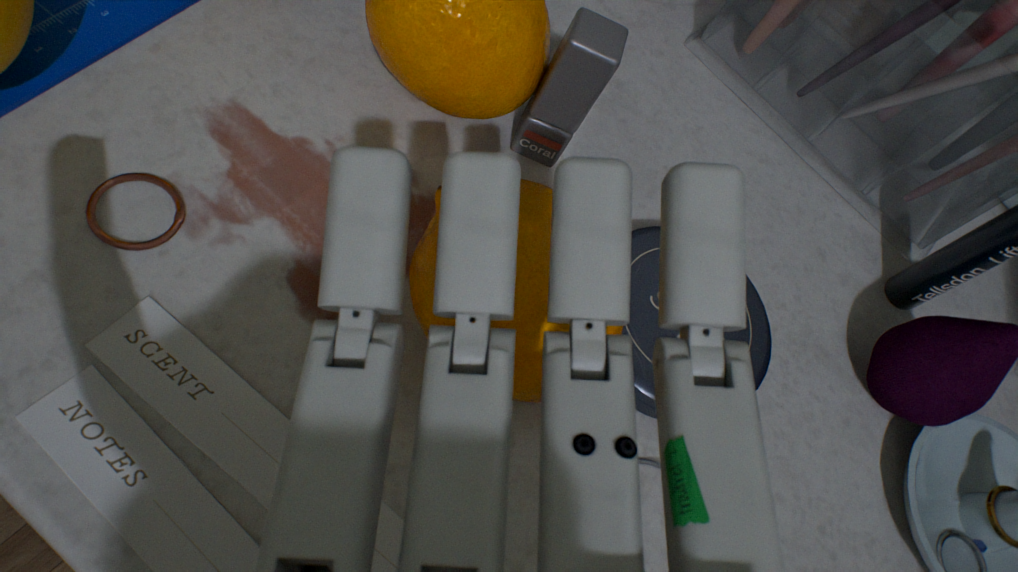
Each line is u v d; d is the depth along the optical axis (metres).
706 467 0.112
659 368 0.127
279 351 0.226
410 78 0.253
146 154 0.240
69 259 0.218
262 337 0.226
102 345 0.209
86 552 0.188
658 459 0.251
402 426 0.228
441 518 0.106
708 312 0.125
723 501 0.109
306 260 0.242
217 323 0.224
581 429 0.115
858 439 0.281
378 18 0.243
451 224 0.127
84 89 0.243
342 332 0.126
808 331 0.297
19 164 0.226
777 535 0.107
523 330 0.192
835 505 0.265
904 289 0.310
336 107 0.272
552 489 0.110
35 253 0.216
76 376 0.204
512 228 0.128
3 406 0.196
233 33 0.272
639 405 0.251
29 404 0.198
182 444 0.206
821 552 0.255
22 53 0.239
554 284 0.127
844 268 0.319
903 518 0.272
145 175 0.234
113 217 0.228
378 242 0.127
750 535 0.106
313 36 0.283
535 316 0.191
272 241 0.241
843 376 0.292
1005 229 0.270
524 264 0.190
